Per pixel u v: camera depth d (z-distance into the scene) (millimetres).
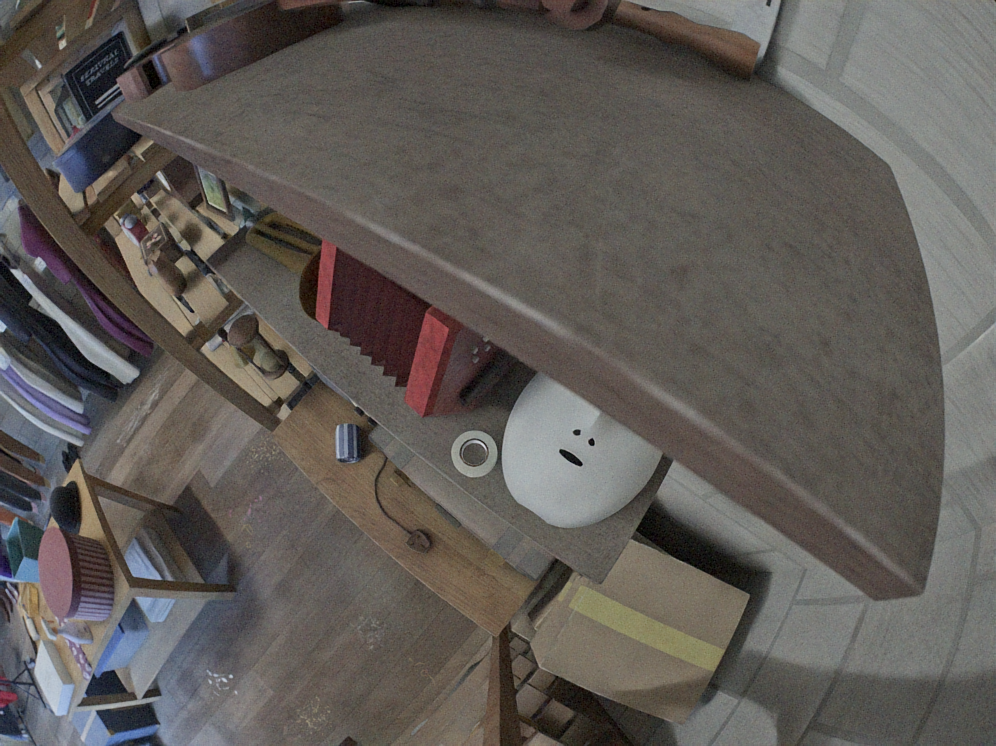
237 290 522
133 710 951
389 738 1241
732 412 62
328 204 90
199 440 1906
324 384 1050
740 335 69
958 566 190
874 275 79
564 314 71
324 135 107
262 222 565
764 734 344
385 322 335
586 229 82
